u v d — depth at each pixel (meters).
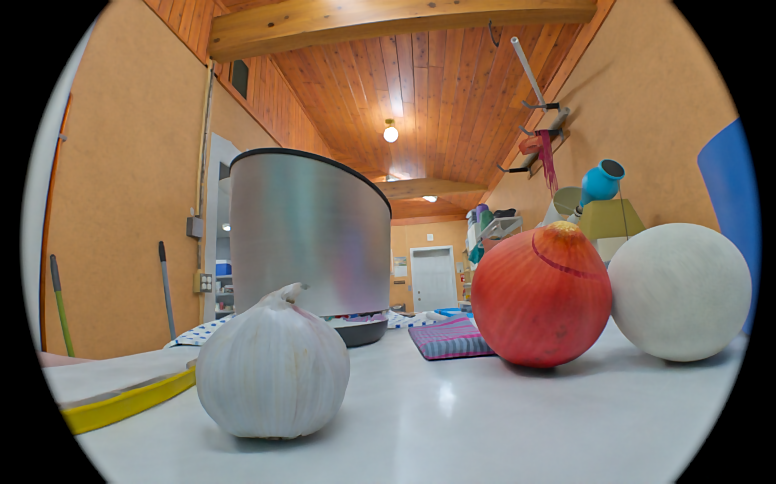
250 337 0.091
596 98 1.918
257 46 1.911
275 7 1.903
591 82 1.947
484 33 2.188
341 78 3.064
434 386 0.150
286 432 0.089
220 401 0.086
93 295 1.107
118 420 0.104
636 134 1.578
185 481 0.070
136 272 1.337
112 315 1.187
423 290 6.970
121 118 1.273
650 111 1.440
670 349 0.128
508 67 2.486
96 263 1.134
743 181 0.136
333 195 0.273
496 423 0.101
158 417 0.114
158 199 1.501
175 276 1.589
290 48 1.962
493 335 0.157
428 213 6.893
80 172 1.071
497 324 0.151
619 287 0.146
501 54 2.358
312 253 0.262
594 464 0.068
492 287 0.153
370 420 0.112
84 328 1.048
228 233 7.034
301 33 1.847
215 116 2.019
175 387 0.144
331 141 4.603
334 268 0.267
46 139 0.807
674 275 0.123
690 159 1.221
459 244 6.864
